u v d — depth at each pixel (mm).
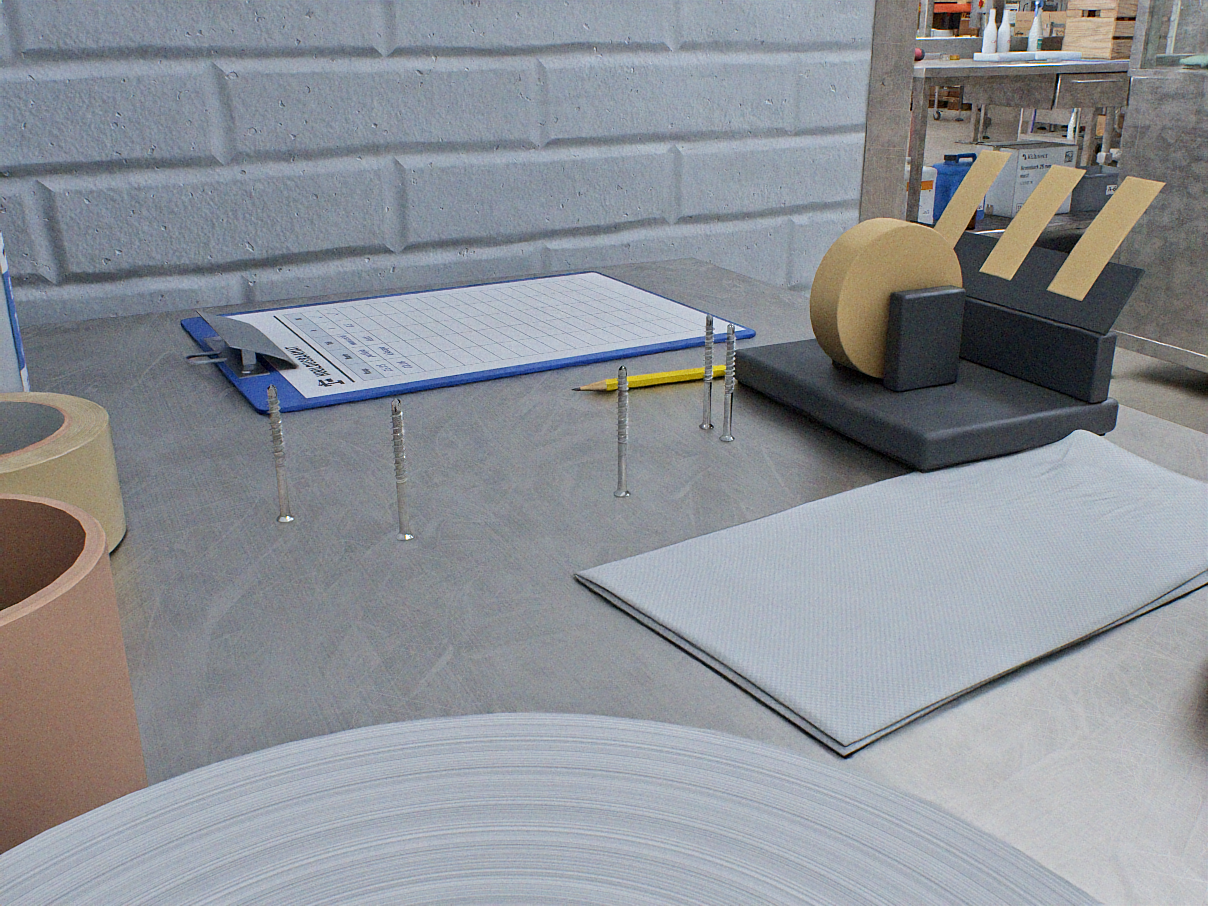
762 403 634
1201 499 498
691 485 523
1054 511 489
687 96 1038
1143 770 325
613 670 376
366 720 349
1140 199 571
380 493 515
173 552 459
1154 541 459
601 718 202
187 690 365
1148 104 3395
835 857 169
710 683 368
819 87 1098
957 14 15927
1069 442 555
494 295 866
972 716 351
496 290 882
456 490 518
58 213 840
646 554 452
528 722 201
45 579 287
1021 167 5473
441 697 361
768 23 1052
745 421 606
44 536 282
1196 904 276
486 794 182
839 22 1085
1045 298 587
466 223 982
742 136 1077
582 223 1031
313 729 345
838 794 182
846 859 168
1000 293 612
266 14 861
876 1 1094
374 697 361
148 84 841
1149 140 3411
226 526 482
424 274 980
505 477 533
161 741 339
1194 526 472
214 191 884
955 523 478
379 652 386
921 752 333
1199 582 430
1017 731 343
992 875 165
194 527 481
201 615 411
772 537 465
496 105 962
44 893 162
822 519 481
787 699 353
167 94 848
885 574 434
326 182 919
